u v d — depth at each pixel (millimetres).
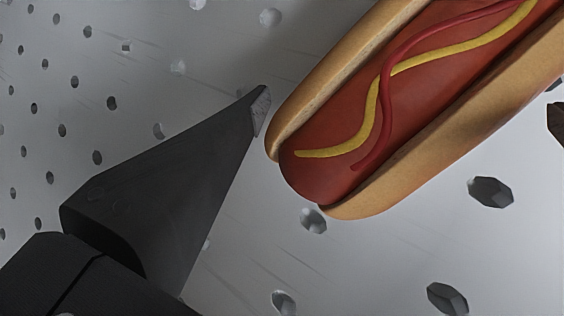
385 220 136
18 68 335
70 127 272
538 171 111
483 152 120
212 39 196
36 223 292
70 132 272
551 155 110
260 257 166
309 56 161
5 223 321
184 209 70
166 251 63
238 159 98
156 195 69
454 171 124
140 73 229
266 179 168
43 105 300
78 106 269
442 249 124
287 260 158
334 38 155
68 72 282
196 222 73
